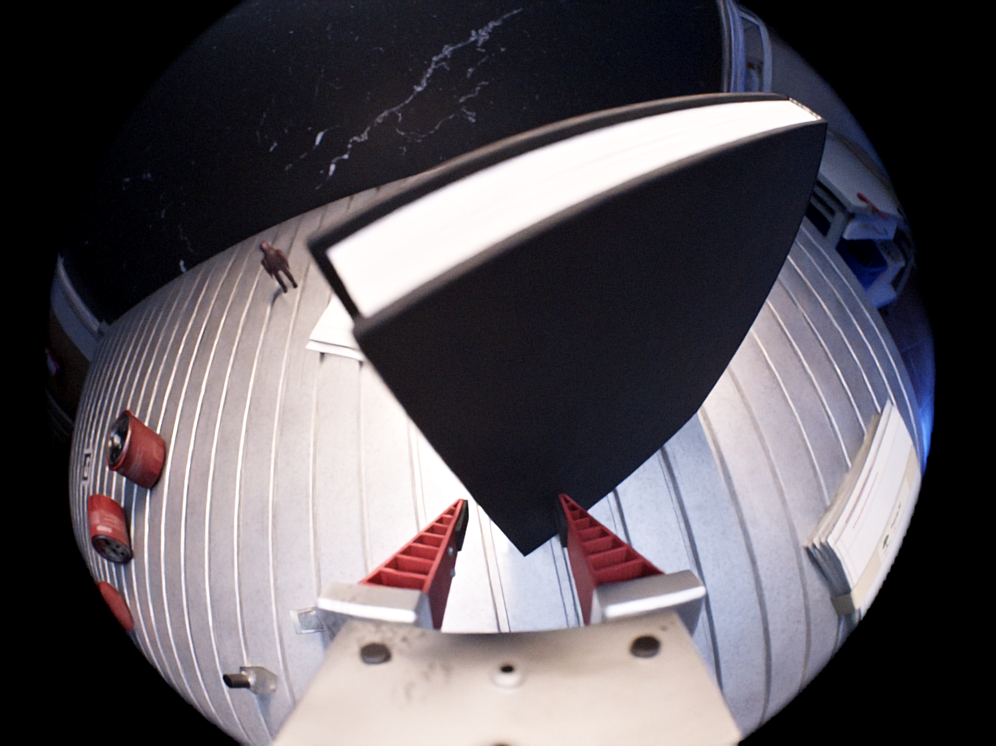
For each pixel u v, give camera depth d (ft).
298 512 1.112
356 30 1.262
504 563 0.957
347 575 0.983
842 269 1.309
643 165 0.182
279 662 0.814
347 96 1.612
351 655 0.170
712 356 0.580
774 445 0.976
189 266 2.225
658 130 0.210
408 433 1.225
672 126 0.214
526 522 0.551
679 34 1.360
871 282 3.305
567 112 1.925
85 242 1.449
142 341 1.907
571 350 0.228
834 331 1.138
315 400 1.353
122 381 1.732
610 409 0.375
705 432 1.056
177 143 1.394
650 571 0.285
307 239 0.170
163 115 1.144
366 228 0.181
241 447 1.287
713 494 0.948
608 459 0.581
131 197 1.493
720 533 0.881
